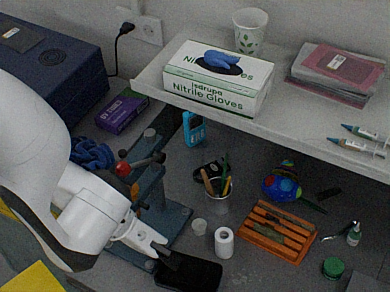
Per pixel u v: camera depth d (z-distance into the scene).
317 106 1.116
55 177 0.755
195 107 1.131
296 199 1.309
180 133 1.532
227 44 1.270
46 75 1.376
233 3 1.240
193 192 1.388
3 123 0.646
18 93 0.659
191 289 1.173
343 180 1.394
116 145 1.431
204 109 1.119
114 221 0.915
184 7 1.327
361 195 1.359
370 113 1.096
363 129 1.043
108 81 1.545
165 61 1.238
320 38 1.184
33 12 1.666
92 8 1.509
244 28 1.129
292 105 1.121
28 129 0.673
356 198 1.354
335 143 1.045
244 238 1.282
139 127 1.472
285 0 1.162
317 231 1.287
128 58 1.582
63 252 0.857
